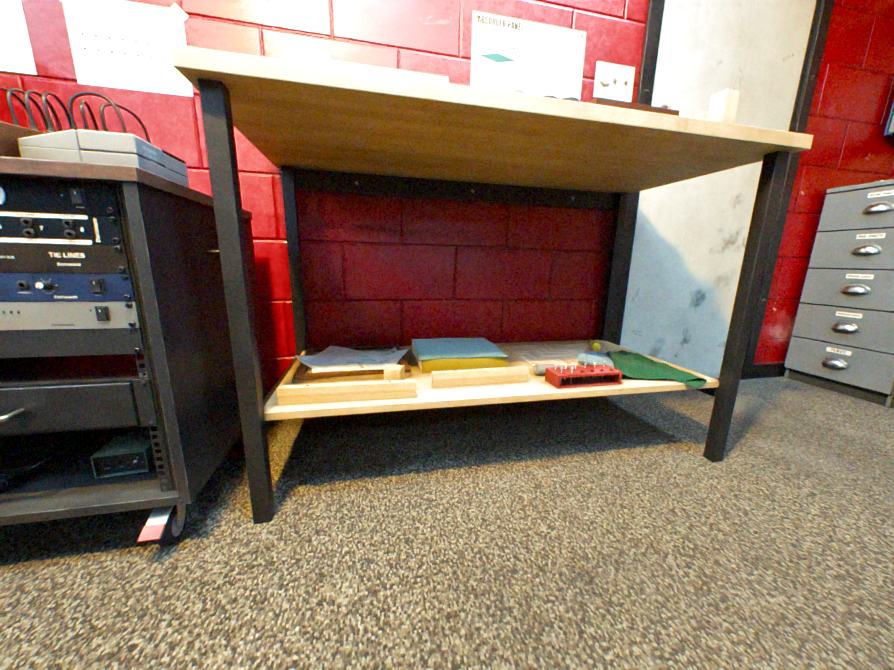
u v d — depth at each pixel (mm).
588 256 1472
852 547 734
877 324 1497
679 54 1367
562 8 1234
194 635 534
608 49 1301
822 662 518
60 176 510
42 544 693
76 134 542
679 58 1370
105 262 561
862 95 1605
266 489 746
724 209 1573
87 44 976
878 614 592
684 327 1670
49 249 542
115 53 993
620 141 811
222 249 628
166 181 609
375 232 1259
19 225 527
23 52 951
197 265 717
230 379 865
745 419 1340
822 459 1071
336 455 1029
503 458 1034
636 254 1522
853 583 649
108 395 603
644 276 1556
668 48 1352
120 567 646
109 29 979
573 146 853
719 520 802
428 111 672
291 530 743
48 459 731
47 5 942
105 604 578
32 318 556
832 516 824
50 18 949
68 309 565
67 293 559
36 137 531
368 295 1303
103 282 567
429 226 1297
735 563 687
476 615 574
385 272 1298
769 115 1518
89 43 976
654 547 721
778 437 1203
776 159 853
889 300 1460
